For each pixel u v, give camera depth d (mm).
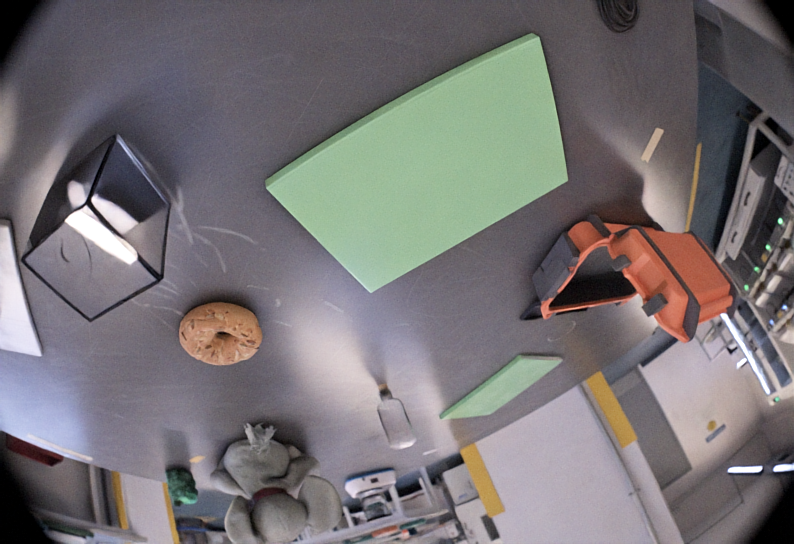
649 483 889
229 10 190
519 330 635
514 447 1155
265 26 207
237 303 377
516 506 1054
